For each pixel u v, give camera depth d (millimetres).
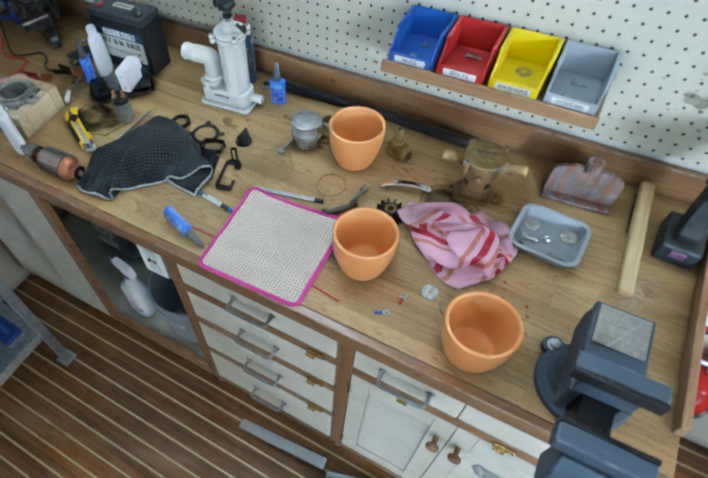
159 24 1343
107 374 1882
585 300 937
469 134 1193
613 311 787
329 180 1145
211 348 1539
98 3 1331
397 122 1223
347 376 1153
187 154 1196
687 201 1045
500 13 957
